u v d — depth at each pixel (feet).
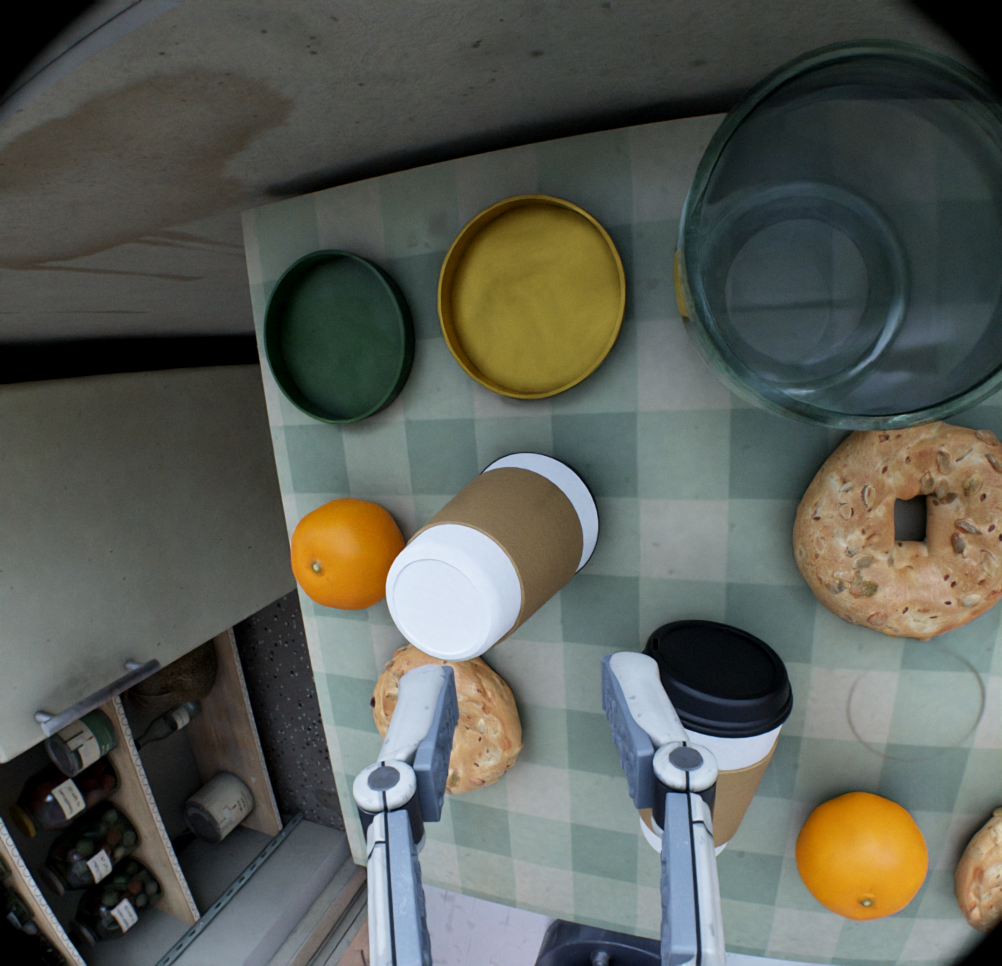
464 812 1.151
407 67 0.603
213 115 0.657
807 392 0.745
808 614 0.817
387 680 1.029
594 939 1.788
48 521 2.612
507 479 0.746
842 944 0.936
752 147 0.689
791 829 0.913
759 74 0.650
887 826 0.744
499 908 2.091
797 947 0.970
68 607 2.710
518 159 0.792
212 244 1.322
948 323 0.663
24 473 2.493
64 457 2.687
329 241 0.925
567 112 0.764
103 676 2.887
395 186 0.863
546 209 0.792
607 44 0.579
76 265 1.305
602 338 0.813
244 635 5.338
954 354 0.669
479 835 1.155
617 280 0.786
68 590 2.712
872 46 0.552
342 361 0.968
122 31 0.442
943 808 0.813
